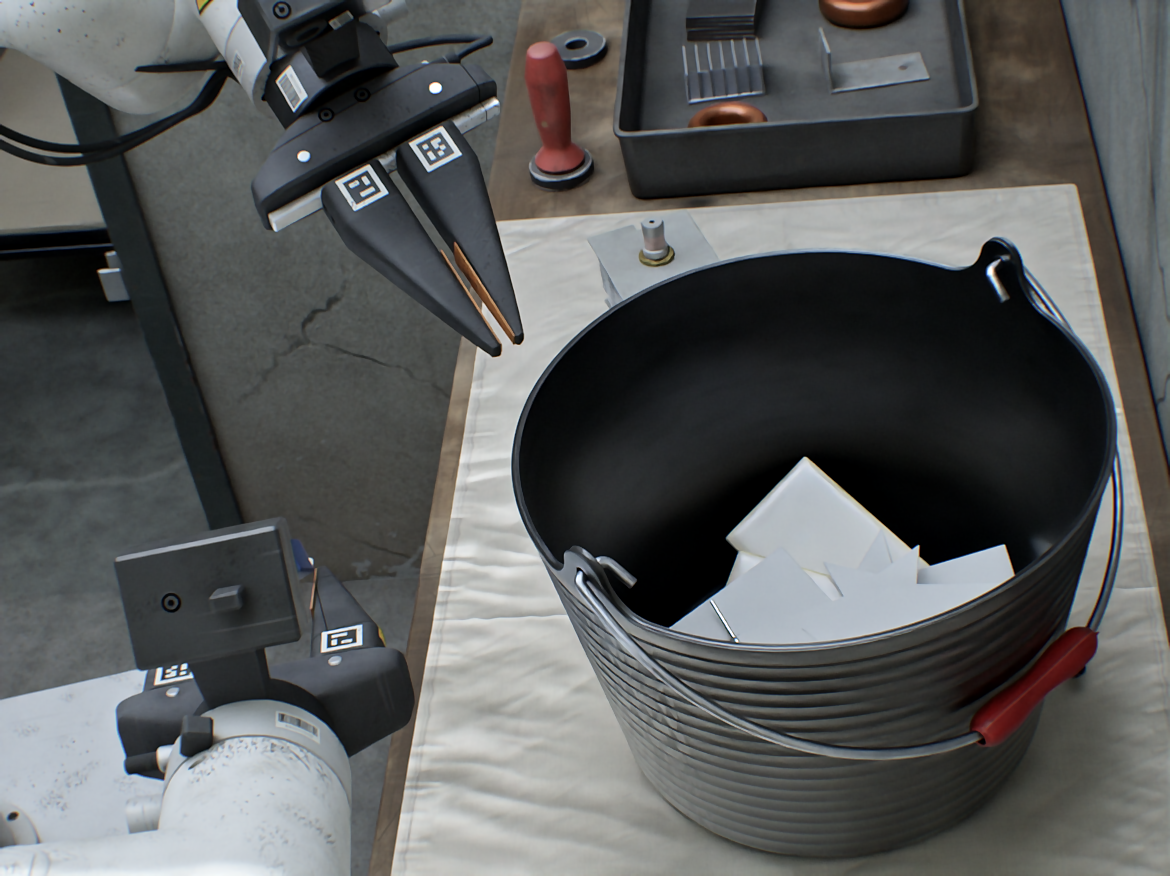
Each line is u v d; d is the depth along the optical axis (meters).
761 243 1.633
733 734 1.070
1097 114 1.660
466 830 1.225
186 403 2.463
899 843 1.154
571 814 1.223
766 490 1.320
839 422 1.294
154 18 0.988
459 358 1.576
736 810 1.140
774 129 1.642
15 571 2.770
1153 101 1.350
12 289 3.296
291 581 0.791
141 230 2.293
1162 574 1.303
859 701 1.029
